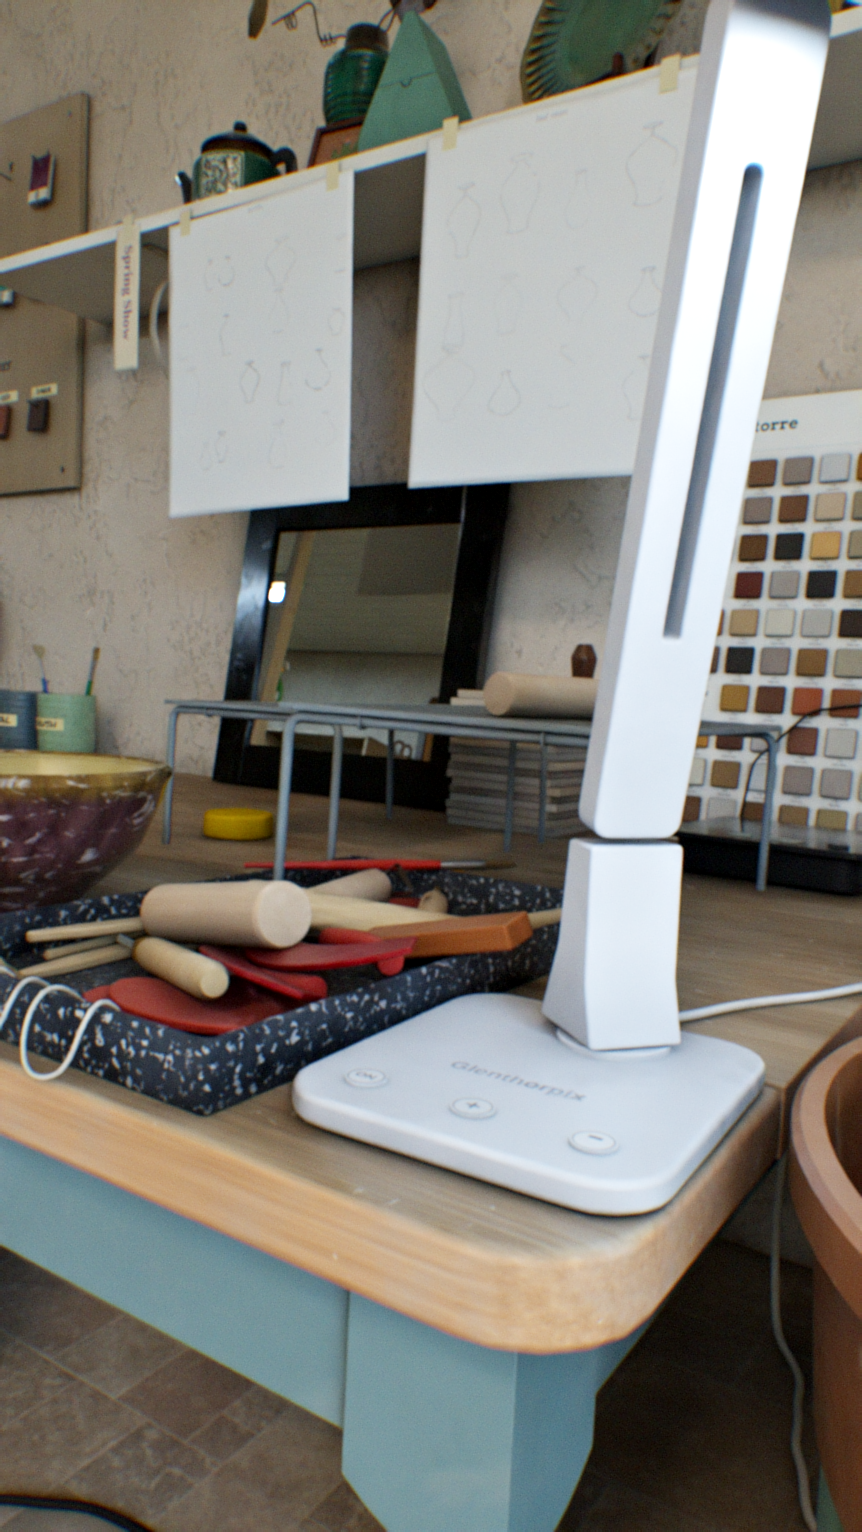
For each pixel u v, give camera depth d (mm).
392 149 1165
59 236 1801
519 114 1076
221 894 518
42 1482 826
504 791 1183
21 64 1866
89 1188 478
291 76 1534
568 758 1176
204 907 523
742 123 354
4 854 610
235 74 1592
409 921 567
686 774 426
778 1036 502
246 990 488
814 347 1151
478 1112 359
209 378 1328
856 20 900
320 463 1238
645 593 396
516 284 1084
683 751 423
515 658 1371
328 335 1223
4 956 554
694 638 409
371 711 633
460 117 1173
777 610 1133
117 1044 402
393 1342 375
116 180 1743
